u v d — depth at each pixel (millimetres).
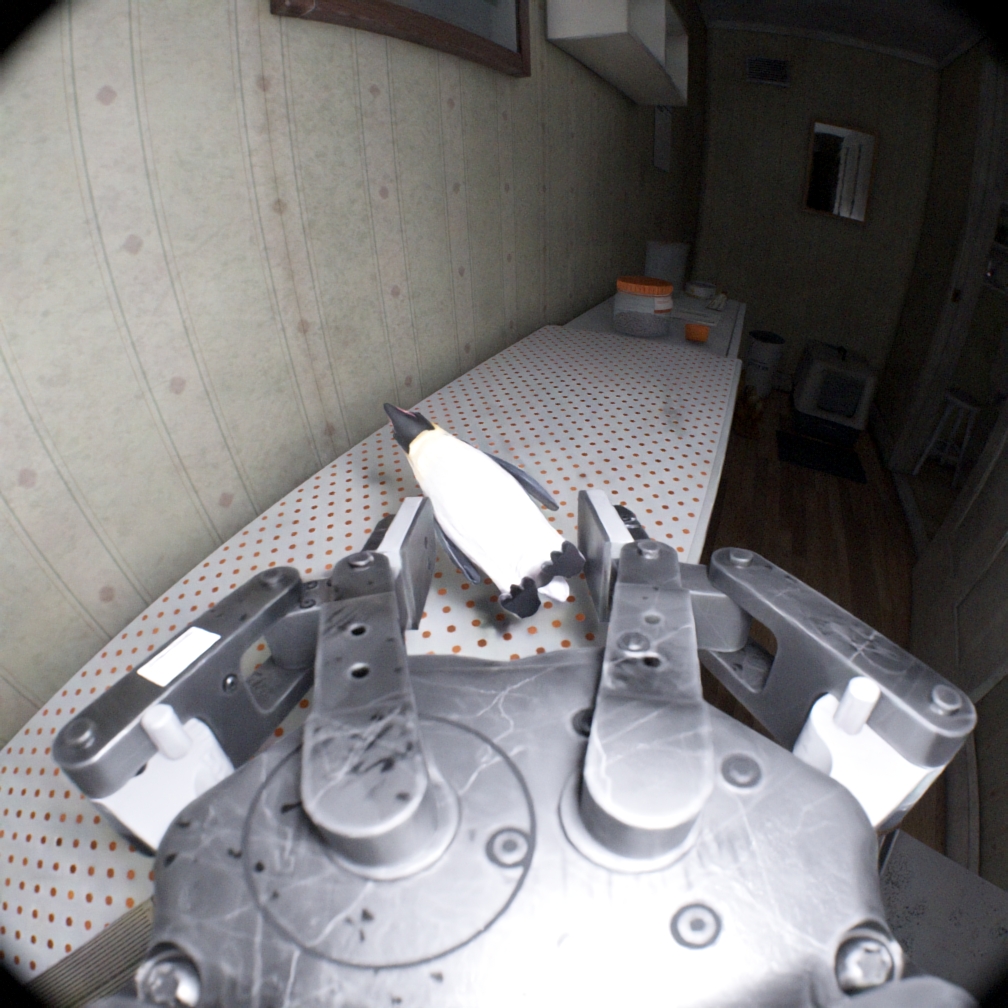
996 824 458
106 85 129
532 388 537
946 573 956
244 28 179
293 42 218
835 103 1357
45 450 192
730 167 1872
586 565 121
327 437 430
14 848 114
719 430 450
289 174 283
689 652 53
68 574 222
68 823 140
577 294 896
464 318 575
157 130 177
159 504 284
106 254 189
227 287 281
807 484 1704
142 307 227
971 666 637
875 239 1681
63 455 205
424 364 533
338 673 52
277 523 349
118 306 211
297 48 224
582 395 519
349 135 312
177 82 167
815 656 59
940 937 123
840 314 2028
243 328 307
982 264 1056
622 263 1115
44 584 205
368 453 430
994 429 861
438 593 288
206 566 309
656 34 563
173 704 52
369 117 320
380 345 455
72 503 218
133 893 123
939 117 1067
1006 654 523
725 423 469
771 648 1106
